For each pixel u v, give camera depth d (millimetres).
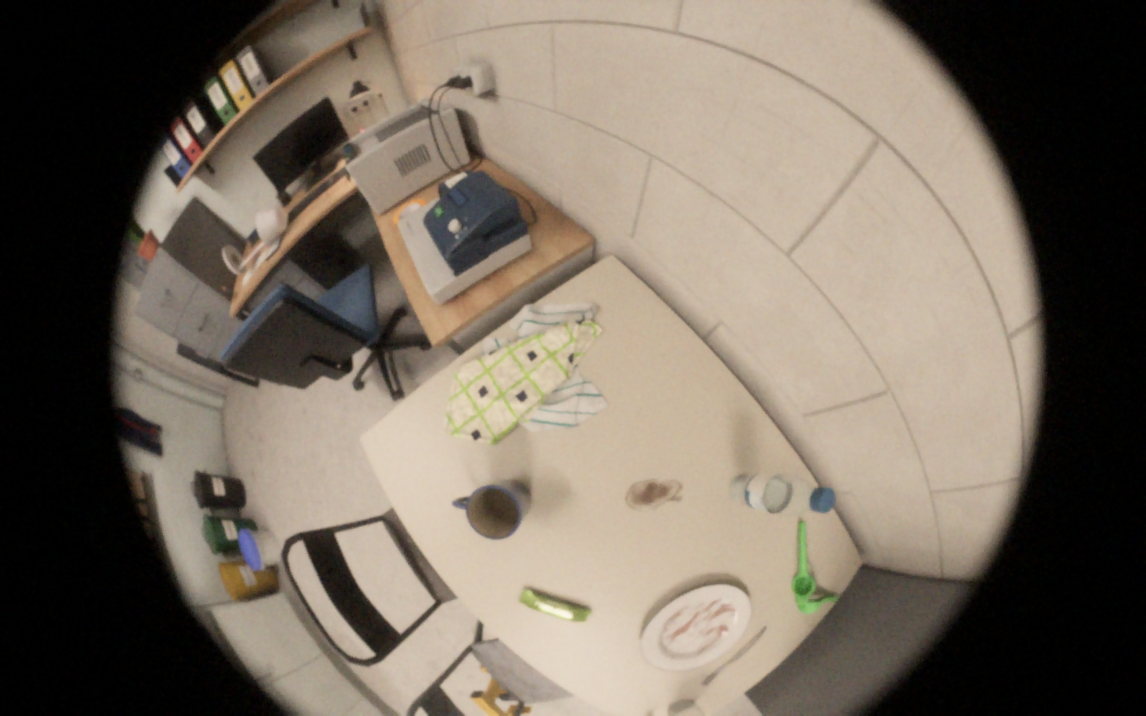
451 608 821
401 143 545
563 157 496
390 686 476
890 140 73
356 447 1093
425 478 412
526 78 366
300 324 498
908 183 82
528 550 374
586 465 428
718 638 280
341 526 447
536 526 390
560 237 628
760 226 275
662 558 366
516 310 665
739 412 457
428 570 560
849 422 289
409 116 655
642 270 566
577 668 273
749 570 341
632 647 293
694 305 496
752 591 321
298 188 888
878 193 119
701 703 197
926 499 141
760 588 322
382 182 603
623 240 548
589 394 469
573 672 268
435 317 550
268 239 621
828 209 183
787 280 288
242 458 949
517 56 323
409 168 633
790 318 317
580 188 535
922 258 105
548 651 291
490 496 402
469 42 346
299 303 471
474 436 438
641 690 239
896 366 182
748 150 215
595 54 238
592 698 233
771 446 430
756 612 299
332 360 712
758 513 384
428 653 676
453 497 403
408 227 582
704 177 293
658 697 224
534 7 195
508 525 359
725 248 349
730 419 452
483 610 323
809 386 344
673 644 287
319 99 568
